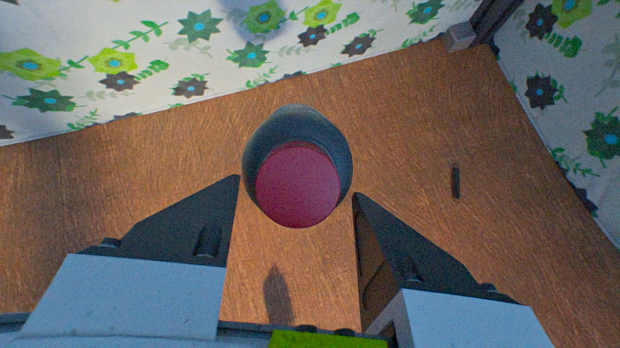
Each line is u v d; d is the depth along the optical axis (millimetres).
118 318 93
